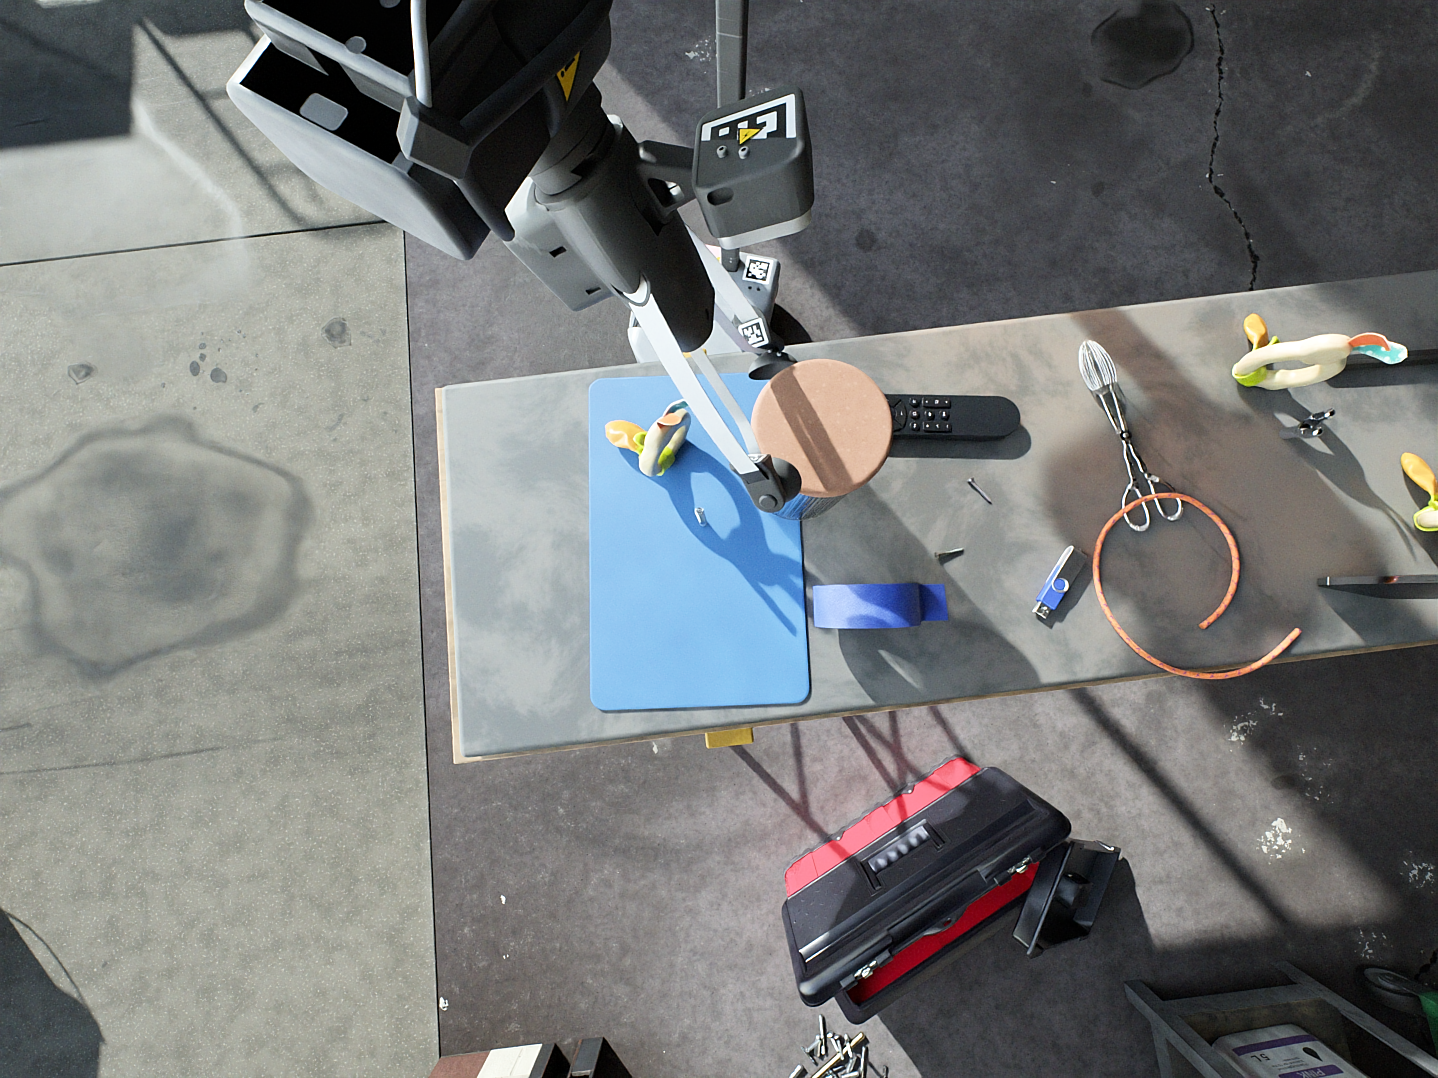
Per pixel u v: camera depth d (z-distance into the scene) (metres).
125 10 1.489
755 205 0.213
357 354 1.349
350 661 1.249
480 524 0.531
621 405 0.543
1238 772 1.200
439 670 1.245
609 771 1.212
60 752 1.228
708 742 0.548
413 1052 1.140
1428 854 1.174
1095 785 1.199
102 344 1.359
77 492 1.308
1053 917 1.050
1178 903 1.166
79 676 1.250
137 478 1.311
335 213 1.401
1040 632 0.513
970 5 1.468
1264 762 1.202
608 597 0.518
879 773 1.206
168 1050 1.145
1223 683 1.226
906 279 1.363
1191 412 0.540
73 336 1.362
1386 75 1.428
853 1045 1.123
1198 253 1.366
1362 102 1.418
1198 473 0.532
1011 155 1.407
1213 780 1.198
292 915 1.178
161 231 1.399
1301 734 1.210
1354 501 0.527
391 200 0.162
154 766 1.222
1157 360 0.548
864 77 1.441
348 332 1.357
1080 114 1.421
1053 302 1.352
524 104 0.163
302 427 1.325
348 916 1.177
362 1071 1.136
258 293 1.374
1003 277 1.362
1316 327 0.551
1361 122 1.411
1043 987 1.146
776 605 0.516
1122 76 1.435
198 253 1.390
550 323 1.356
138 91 1.455
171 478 1.311
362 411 1.329
